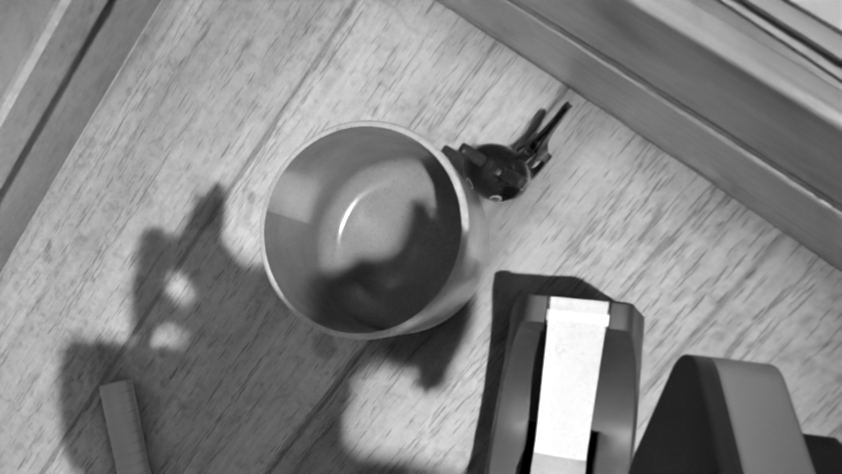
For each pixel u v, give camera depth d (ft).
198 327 1.281
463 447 1.109
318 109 1.181
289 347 1.215
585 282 1.033
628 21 0.680
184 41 1.273
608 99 0.946
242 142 1.236
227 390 1.263
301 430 1.212
